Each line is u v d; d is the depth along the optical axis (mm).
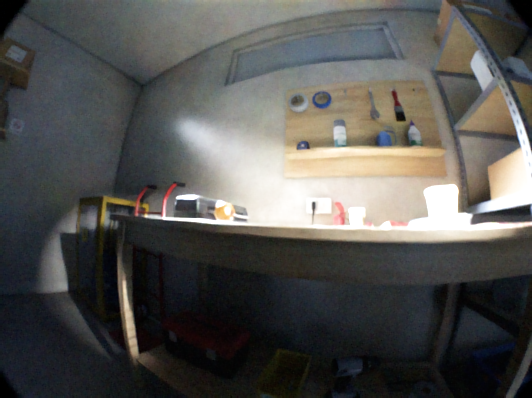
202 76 1544
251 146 1201
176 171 1448
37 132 963
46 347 486
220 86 1415
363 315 816
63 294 1151
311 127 1044
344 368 470
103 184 1743
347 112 972
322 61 1172
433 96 789
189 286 1246
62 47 923
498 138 592
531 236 156
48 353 457
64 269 1255
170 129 1580
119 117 1842
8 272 687
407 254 303
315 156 980
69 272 1302
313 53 1210
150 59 1633
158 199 1495
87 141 1506
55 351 505
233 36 1464
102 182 1730
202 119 1424
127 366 683
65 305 1001
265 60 1373
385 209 856
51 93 1001
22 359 291
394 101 870
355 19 1032
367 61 970
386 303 782
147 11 1014
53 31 740
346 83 993
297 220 1024
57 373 381
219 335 710
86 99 1394
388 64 913
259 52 1417
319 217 981
